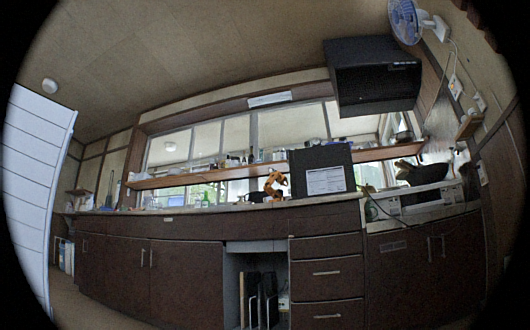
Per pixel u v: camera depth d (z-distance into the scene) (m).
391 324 0.844
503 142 0.642
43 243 0.452
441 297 0.799
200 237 1.338
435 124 1.453
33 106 0.493
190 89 2.736
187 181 2.500
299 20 1.879
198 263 1.277
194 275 1.254
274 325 1.248
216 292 1.179
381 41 1.870
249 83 2.603
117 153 3.252
